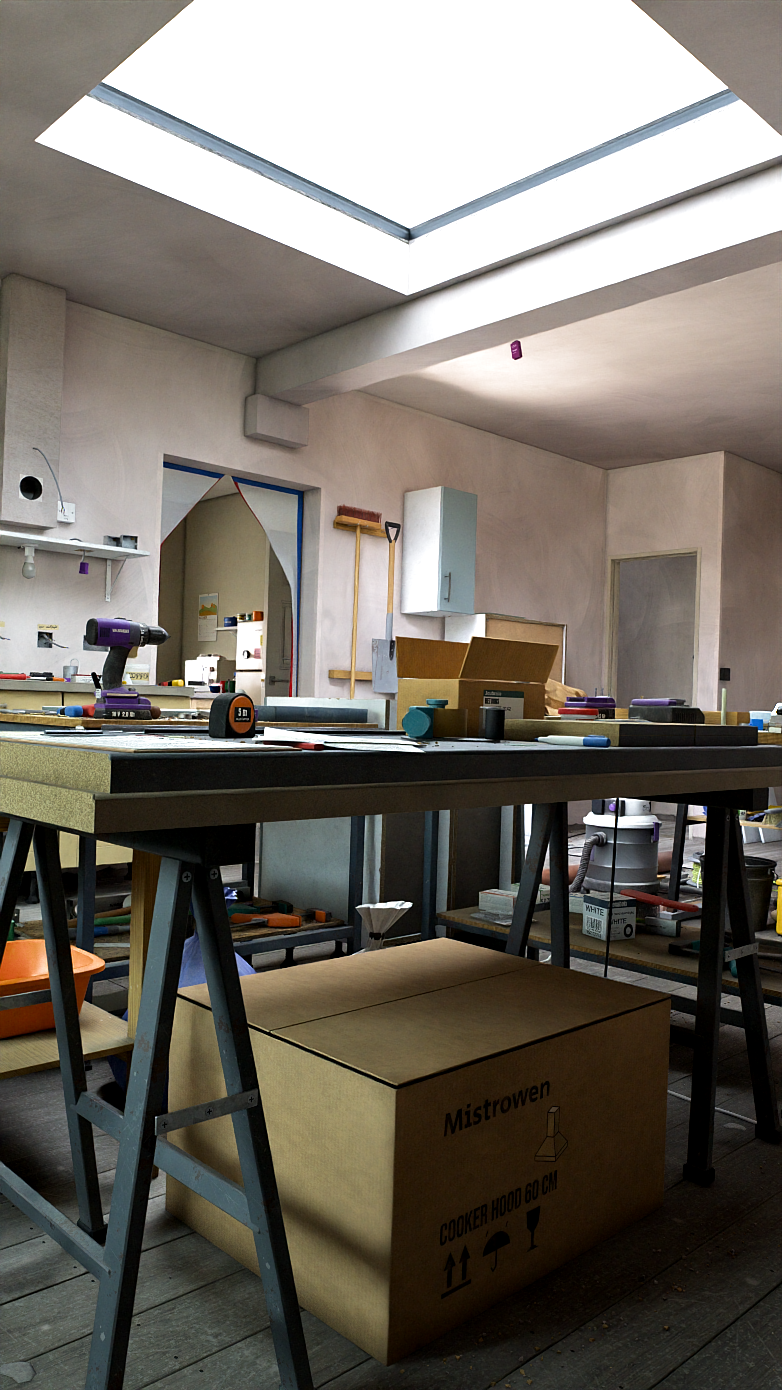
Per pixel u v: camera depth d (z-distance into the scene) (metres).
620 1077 1.642
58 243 4.007
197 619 9.157
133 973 1.787
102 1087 2.205
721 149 3.350
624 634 8.593
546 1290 1.477
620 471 7.434
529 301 3.996
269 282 4.336
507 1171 1.448
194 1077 1.623
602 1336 1.369
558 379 5.493
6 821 1.608
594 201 3.720
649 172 3.551
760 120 3.251
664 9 2.546
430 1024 1.541
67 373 4.596
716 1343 1.358
